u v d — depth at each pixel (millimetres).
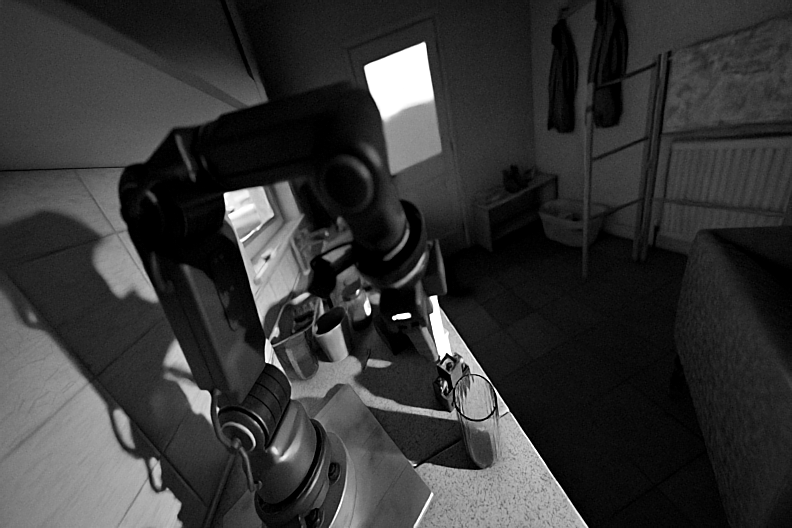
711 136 1423
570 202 2399
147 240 184
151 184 164
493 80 2411
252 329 276
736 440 560
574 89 2095
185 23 258
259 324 289
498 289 2076
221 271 232
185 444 425
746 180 1290
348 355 654
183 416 436
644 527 821
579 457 1023
